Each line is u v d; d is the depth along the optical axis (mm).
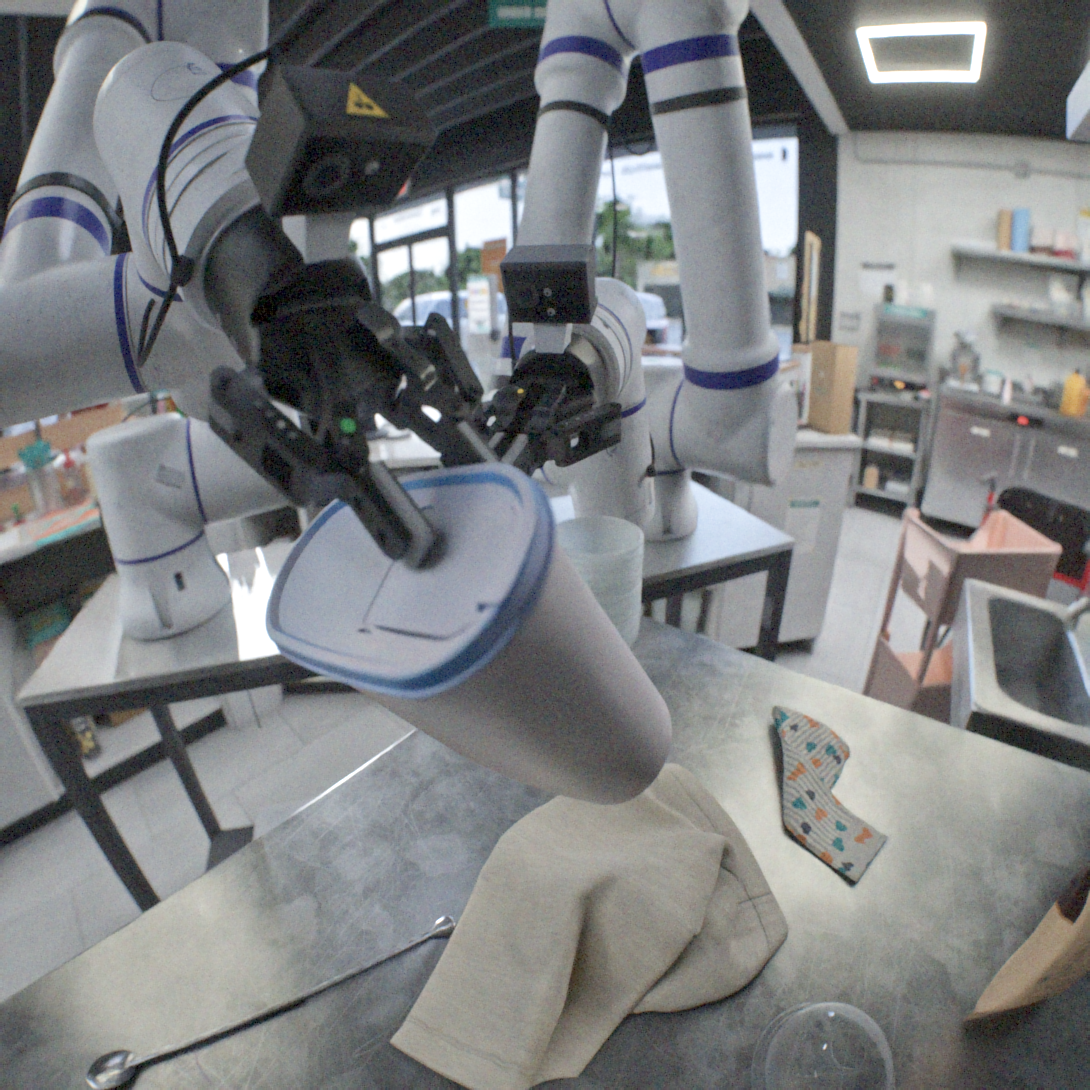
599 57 553
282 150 157
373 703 1923
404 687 175
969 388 2837
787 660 2061
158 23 442
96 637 674
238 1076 233
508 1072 243
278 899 358
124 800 1389
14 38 1858
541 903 322
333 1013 283
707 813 432
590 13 535
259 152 165
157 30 446
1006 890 307
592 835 412
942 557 963
